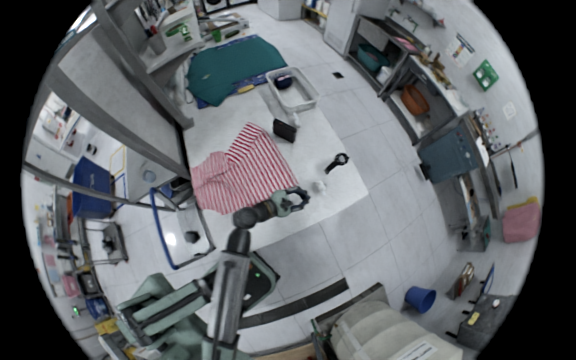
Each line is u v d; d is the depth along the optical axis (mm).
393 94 1684
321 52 2107
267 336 1198
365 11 1160
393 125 1773
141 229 1451
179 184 1067
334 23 1668
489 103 528
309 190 680
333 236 1468
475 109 794
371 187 1578
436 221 1465
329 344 1063
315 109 777
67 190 1531
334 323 1136
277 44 2158
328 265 1401
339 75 1973
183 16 440
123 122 323
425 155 1530
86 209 885
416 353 285
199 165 704
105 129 249
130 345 831
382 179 1599
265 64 844
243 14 2648
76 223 660
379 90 1921
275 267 1401
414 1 542
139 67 317
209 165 704
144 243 1412
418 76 1108
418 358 237
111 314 929
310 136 739
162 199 785
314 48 2135
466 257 1053
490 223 831
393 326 650
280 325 1239
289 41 2187
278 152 716
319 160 711
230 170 698
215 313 299
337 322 1101
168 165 588
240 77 818
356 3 1058
